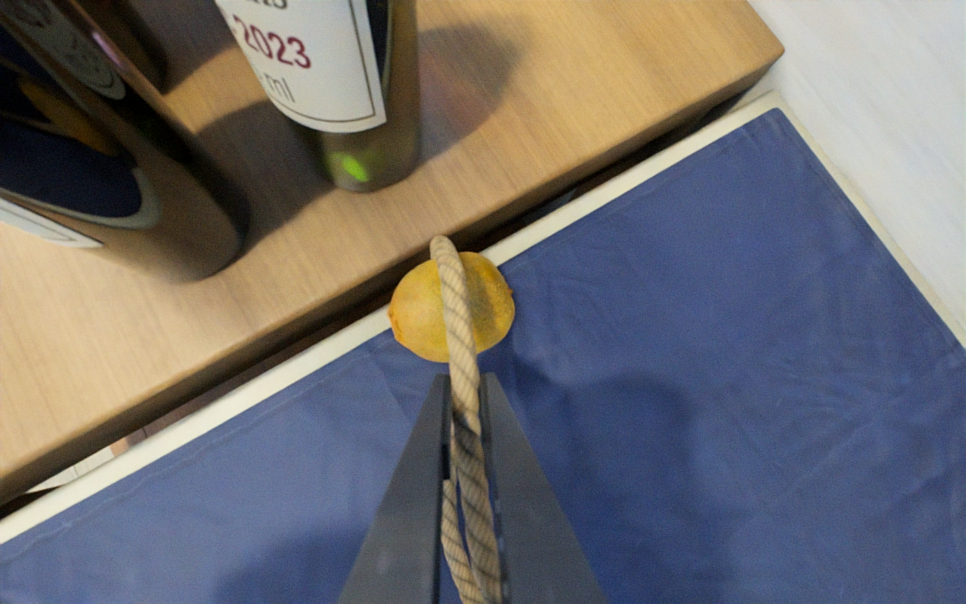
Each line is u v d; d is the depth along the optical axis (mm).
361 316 557
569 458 217
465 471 136
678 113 253
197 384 206
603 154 243
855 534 224
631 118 242
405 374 216
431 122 228
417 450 108
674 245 249
